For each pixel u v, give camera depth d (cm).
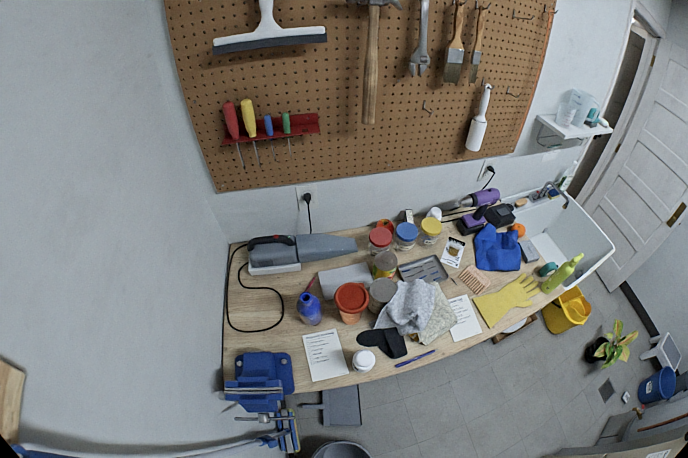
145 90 43.5
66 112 20.8
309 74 57.8
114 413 13.6
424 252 88.5
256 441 41.3
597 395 65.6
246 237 90.7
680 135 70.0
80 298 18.5
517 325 124.8
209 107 56.5
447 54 56.9
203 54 48.6
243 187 73.5
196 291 55.3
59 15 15.9
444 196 100.5
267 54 52.6
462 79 66.6
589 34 64.9
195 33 45.2
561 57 69.9
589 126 80.0
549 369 96.6
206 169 69.3
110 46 29.7
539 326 124.4
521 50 63.6
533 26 58.8
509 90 72.1
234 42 45.4
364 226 99.4
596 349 86.0
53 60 16.9
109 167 31.1
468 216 93.6
